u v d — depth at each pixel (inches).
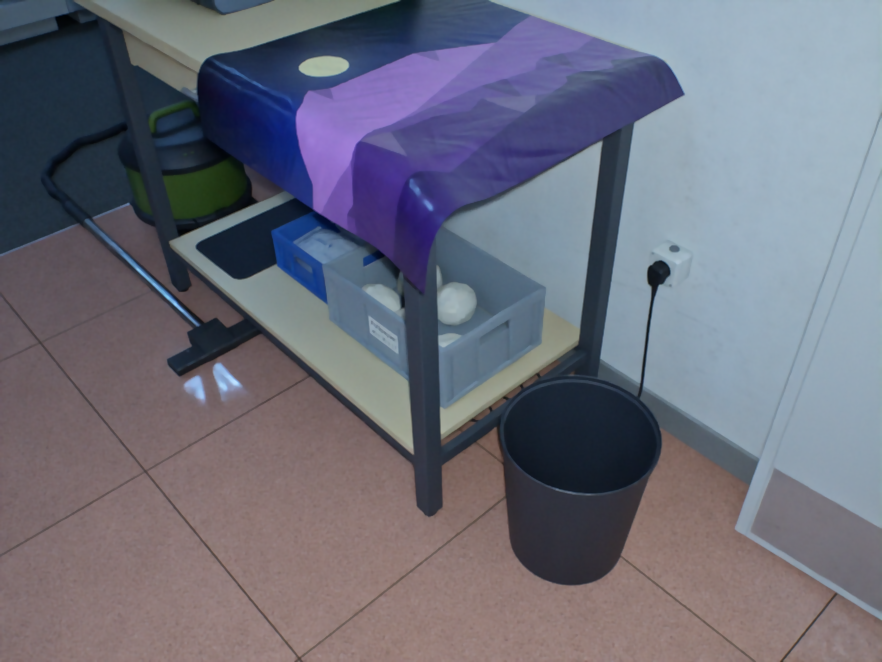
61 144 119.28
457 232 86.15
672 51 56.96
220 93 56.40
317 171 50.51
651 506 68.59
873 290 47.94
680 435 73.68
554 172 71.20
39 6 148.40
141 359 83.54
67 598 62.85
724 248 61.28
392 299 73.39
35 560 65.49
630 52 57.96
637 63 56.16
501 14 64.16
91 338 86.17
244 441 74.85
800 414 56.05
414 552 65.56
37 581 64.02
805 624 60.23
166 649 59.57
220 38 61.43
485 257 72.89
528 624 60.65
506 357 70.64
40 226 102.71
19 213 105.13
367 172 47.09
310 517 68.31
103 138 119.75
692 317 66.82
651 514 67.97
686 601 61.85
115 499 70.03
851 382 52.00
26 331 87.21
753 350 63.61
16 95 132.47
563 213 72.70
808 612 60.96
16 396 79.74
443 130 49.42
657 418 74.98
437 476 65.21
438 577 63.79
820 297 50.62
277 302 78.88
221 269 83.12
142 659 59.01
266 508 69.08
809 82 50.66
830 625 60.13
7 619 61.56
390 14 64.56
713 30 53.92
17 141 120.27
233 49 59.75
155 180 82.68
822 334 51.79
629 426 62.26
